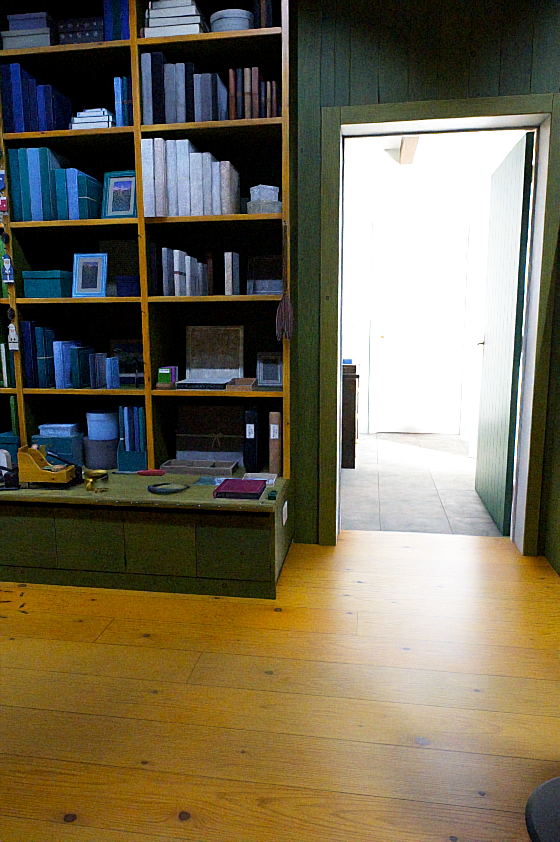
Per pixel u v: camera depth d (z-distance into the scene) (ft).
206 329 10.212
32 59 9.197
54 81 10.003
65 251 10.456
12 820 4.807
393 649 7.251
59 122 9.347
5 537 9.057
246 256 9.983
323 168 9.542
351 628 7.749
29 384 9.920
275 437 9.427
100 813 4.869
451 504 12.870
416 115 9.204
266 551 8.438
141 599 8.594
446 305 20.009
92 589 8.924
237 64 9.428
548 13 8.755
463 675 6.714
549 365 9.500
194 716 6.052
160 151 8.853
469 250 19.405
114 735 5.783
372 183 19.530
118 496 8.574
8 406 11.114
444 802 4.956
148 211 9.021
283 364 9.152
